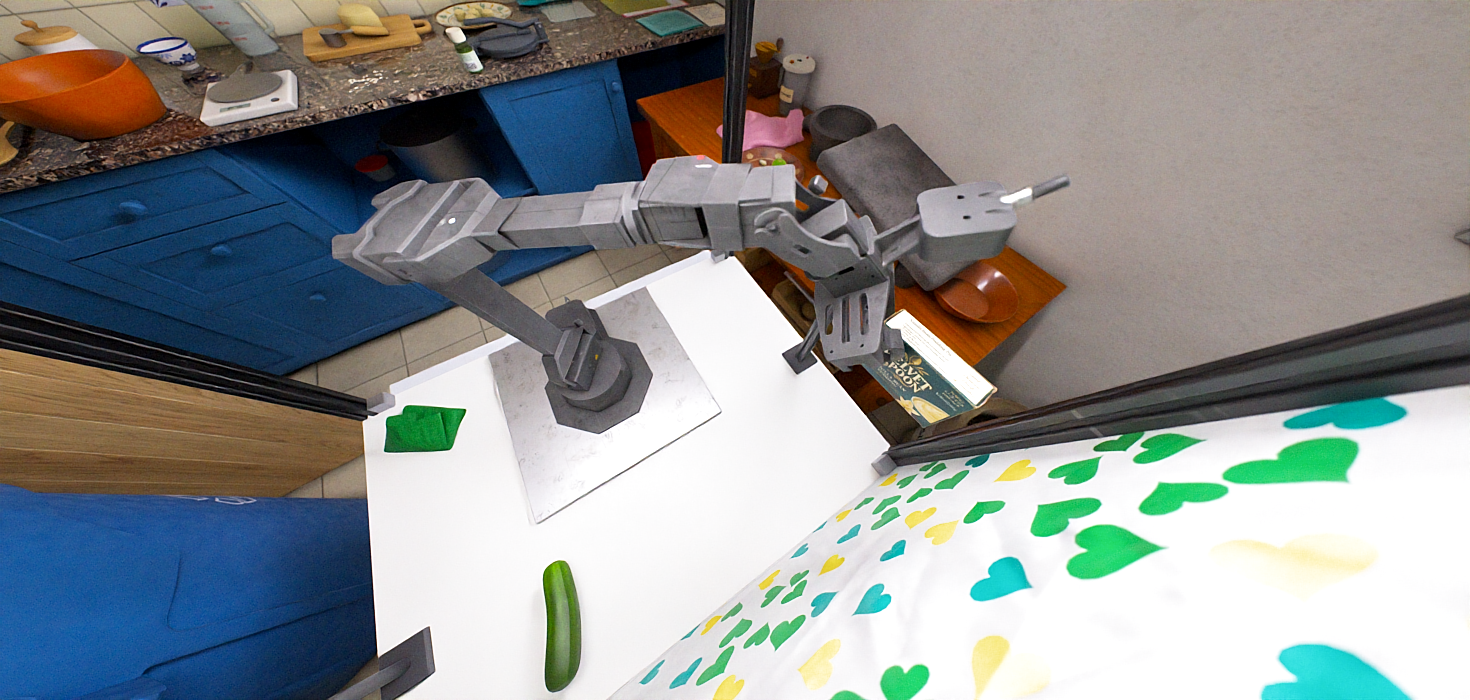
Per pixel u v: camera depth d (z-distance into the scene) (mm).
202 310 1018
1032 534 224
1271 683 102
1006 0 660
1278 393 187
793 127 1061
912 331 313
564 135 1222
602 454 585
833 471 597
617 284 1675
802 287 871
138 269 879
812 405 660
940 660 181
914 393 330
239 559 680
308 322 1218
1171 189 601
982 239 185
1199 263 615
